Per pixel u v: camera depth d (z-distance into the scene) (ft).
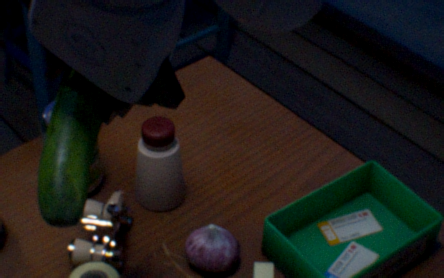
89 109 1.883
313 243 2.781
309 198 2.746
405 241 2.578
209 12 9.254
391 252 2.537
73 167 1.818
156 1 1.436
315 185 3.037
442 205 6.824
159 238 2.793
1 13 9.141
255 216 2.896
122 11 1.451
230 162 3.125
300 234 2.814
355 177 2.875
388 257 2.537
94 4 1.439
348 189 2.895
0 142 7.284
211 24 9.041
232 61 8.458
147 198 2.864
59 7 1.568
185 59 8.464
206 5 9.376
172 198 2.872
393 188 2.843
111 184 3.002
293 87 8.124
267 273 2.450
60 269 2.658
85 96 1.881
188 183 3.022
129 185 3.001
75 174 1.817
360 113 7.822
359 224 2.856
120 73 1.639
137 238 2.788
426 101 8.027
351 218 2.879
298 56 8.574
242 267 2.700
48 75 1.926
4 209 2.871
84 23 1.557
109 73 1.662
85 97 1.880
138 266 2.686
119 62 1.606
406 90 8.166
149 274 2.659
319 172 3.096
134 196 2.955
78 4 1.364
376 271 2.538
